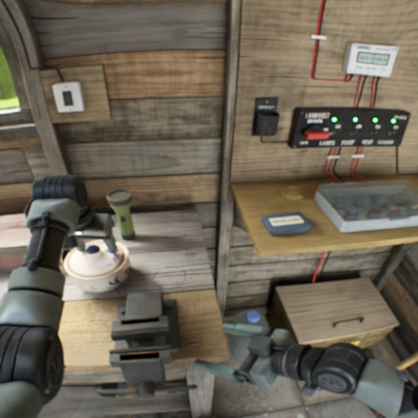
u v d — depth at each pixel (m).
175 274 0.792
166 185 1.022
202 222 1.163
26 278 0.371
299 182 0.986
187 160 0.970
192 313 0.692
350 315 1.241
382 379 0.382
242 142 0.885
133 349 0.497
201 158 0.971
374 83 0.804
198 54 0.761
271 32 0.691
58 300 0.378
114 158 0.933
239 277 1.430
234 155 0.911
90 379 0.699
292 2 0.644
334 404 1.193
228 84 0.782
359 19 0.683
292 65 0.753
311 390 0.478
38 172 0.935
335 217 0.780
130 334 0.523
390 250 1.444
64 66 0.734
